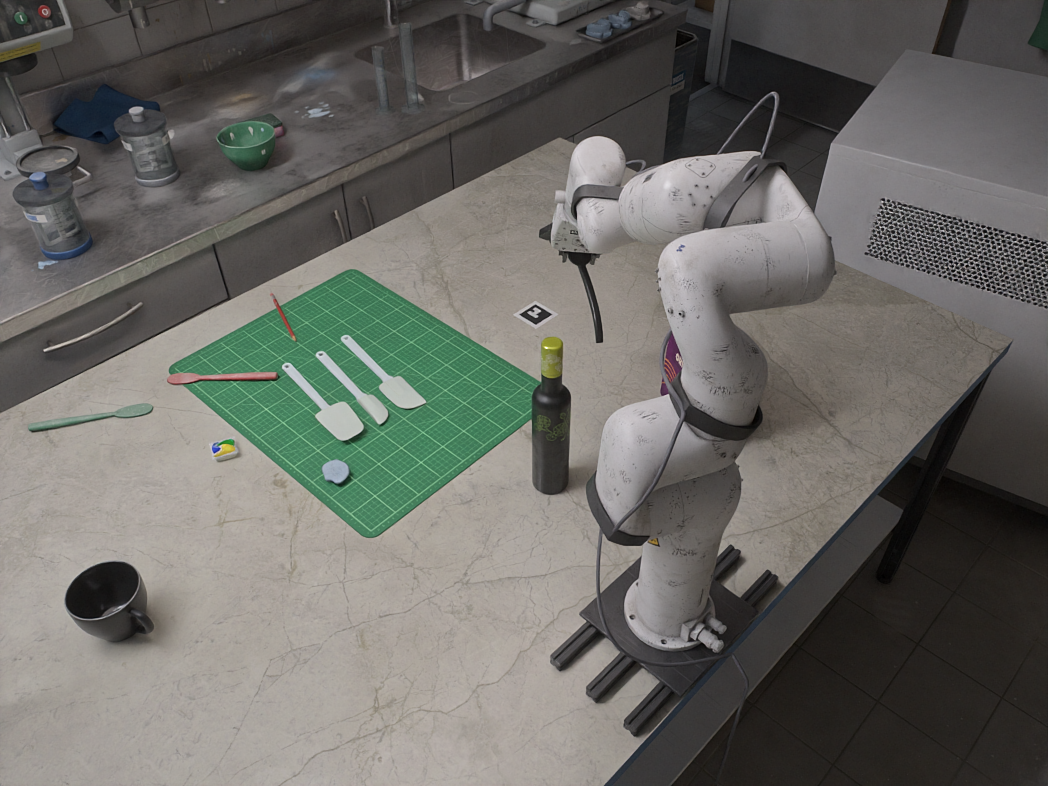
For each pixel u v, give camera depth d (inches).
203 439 60.18
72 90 82.53
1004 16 137.39
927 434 60.53
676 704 45.97
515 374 64.70
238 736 44.87
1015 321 78.84
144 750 44.38
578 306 70.76
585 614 48.74
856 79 149.76
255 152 75.52
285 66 93.91
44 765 43.87
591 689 45.82
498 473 57.75
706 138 156.62
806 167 148.84
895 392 63.18
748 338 33.98
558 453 53.81
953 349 66.60
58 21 67.24
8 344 64.59
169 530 54.50
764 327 68.66
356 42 98.56
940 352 66.35
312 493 56.48
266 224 76.37
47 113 81.87
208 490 56.85
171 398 63.18
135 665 47.81
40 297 64.33
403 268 74.75
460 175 91.44
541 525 54.60
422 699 46.25
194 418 61.68
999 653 82.33
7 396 66.43
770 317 69.57
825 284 33.60
